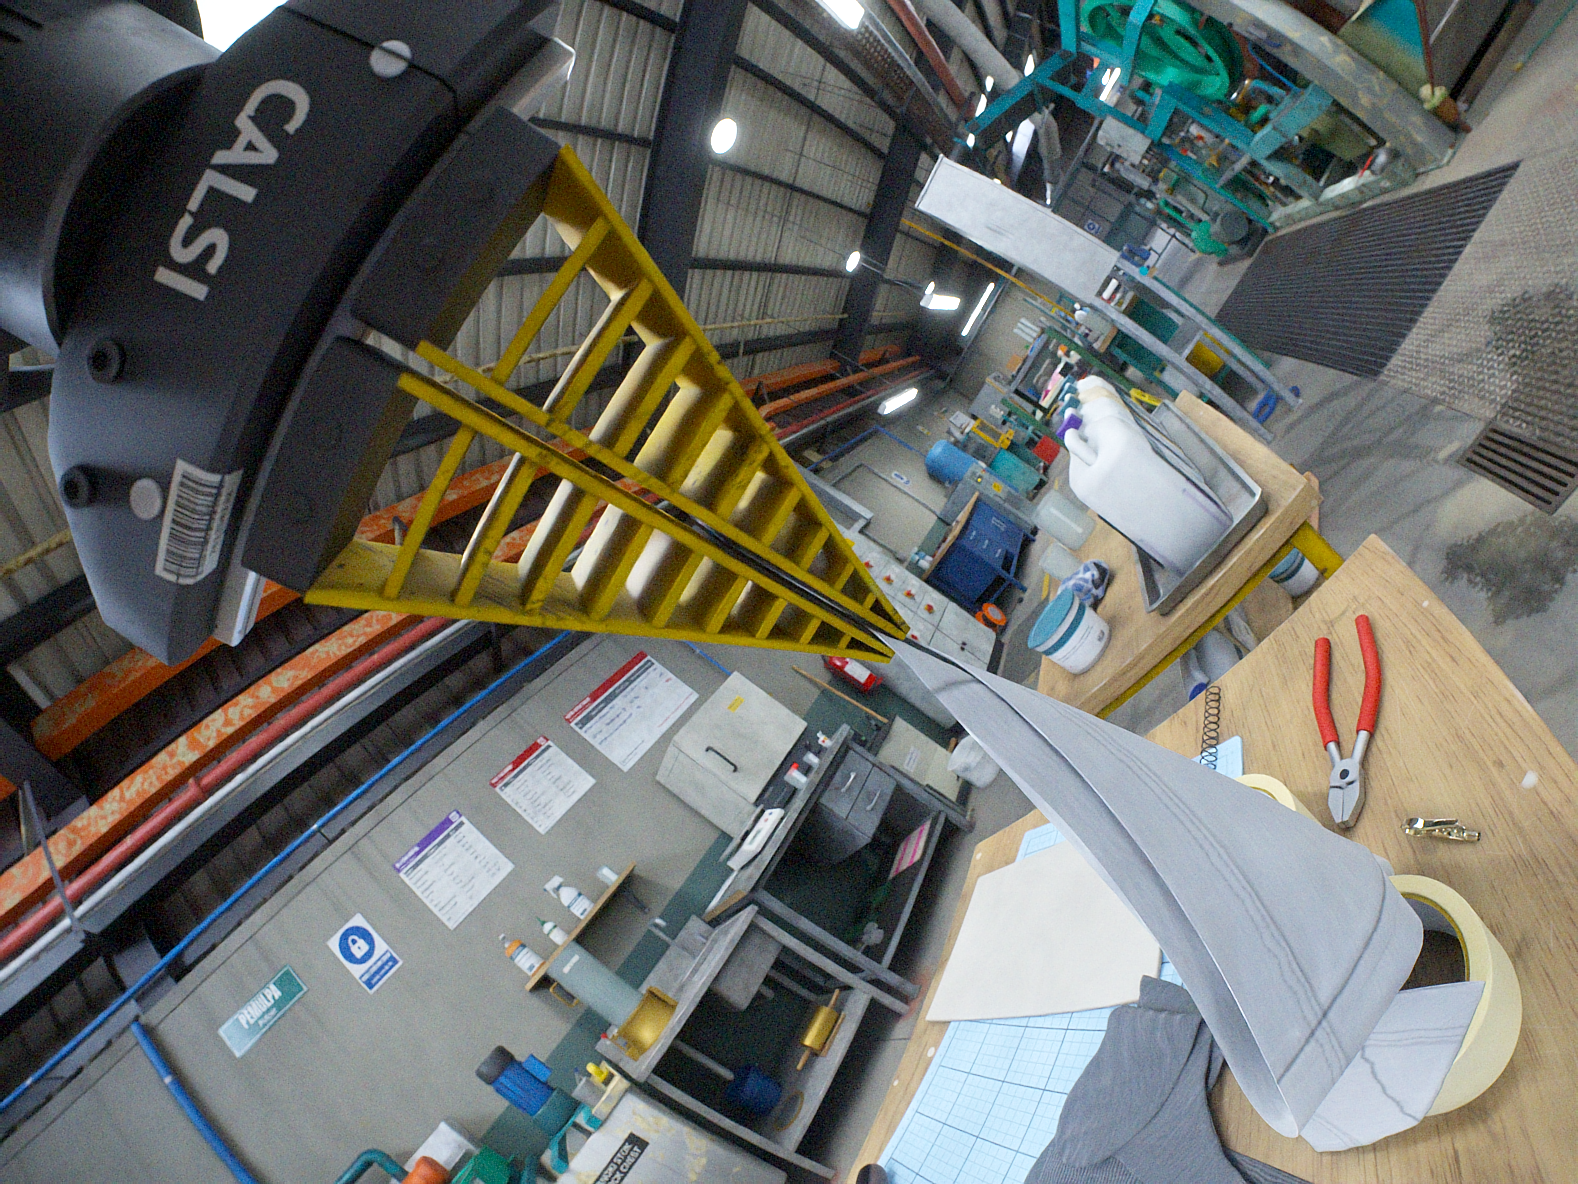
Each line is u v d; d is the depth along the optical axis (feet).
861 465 20.638
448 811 6.905
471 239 0.183
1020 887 1.586
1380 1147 0.221
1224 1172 0.364
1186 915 0.320
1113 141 9.480
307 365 0.185
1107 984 0.939
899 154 20.653
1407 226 3.398
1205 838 0.348
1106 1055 0.779
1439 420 2.606
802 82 13.871
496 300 10.129
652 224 11.844
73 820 3.220
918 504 20.219
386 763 7.616
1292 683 1.010
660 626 0.315
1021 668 11.178
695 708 10.165
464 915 5.994
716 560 0.317
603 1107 3.533
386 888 5.700
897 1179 0.921
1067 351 13.755
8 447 2.409
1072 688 2.691
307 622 8.362
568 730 8.759
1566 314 1.226
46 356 2.543
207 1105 2.369
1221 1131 0.442
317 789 6.680
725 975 5.520
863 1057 5.605
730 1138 5.126
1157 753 0.419
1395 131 2.919
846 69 10.716
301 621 8.303
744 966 5.680
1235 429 2.360
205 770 5.600
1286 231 7.854
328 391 0.174
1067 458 21.480
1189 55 5.824
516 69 0.176
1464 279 2.361
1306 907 0.302
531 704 8.783
